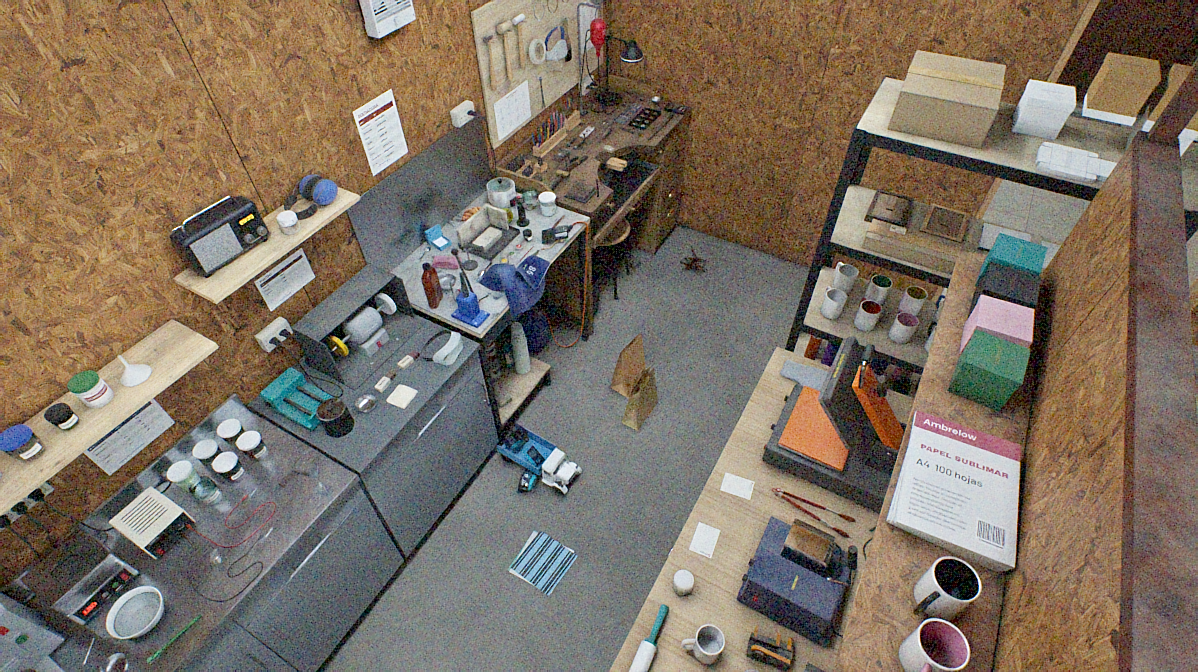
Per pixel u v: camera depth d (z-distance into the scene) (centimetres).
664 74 379.1
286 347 235.9
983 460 134.1
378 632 267.1
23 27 146.4
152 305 197.1
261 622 208.7
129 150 175.3
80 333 181.7
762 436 235.4
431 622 269.4
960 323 166.3
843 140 349.7
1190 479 90.6
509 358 336.8
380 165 258.3
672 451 324.3
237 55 191.7
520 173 332.2
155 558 201.1
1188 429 96.2
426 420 251.9
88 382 175.4
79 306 178.8
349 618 255.9
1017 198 463.9
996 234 220.6
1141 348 107.3
